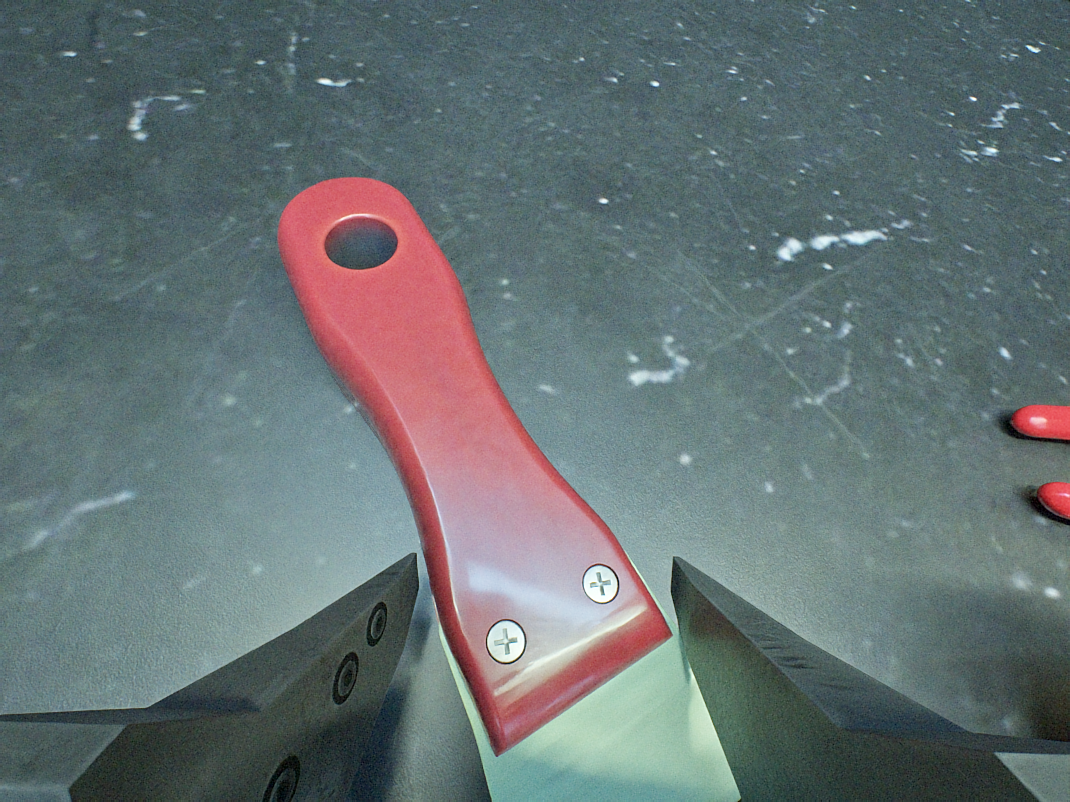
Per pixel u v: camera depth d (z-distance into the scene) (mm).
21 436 144
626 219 213
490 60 259
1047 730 135
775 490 160
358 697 90
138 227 184
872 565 152
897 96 284
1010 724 135
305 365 164
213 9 256
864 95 281
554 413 165
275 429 153
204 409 154
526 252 198
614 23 290
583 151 232
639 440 164
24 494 137
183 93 222
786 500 159
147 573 131
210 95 224
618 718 104
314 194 150
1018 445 178
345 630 84
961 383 189
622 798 99
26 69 219
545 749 100
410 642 129
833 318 198
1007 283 218
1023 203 248
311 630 84
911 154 258
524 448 118
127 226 184
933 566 154
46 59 224
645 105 254
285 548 137
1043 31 345
